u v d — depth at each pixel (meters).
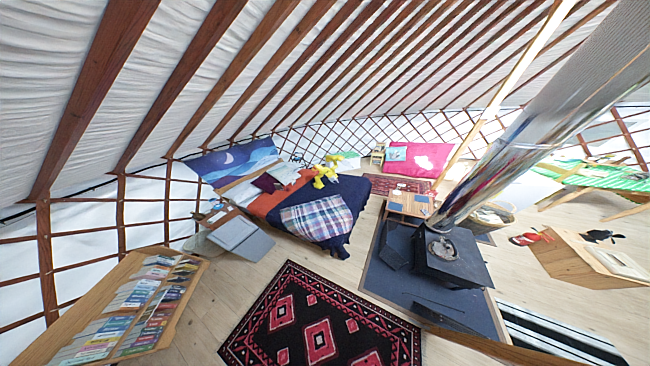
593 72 0.422
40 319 0.846
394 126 3.583
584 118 0.481
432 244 1.133
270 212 1.702
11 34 0.263
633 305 1.094
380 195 2.599
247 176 2.339
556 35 1.210
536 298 1.179
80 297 0.971
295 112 2.091
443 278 1.156
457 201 0.953
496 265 1.421
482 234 1.724
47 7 0.257
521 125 0.586
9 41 0.266
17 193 0.754
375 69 1.470
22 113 0.397
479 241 1.647
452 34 1.170
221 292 1.428
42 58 0.317
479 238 1.682
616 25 0.377
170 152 1.408
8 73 0.304
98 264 1.092
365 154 4.278
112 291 1.045
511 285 1.269
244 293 1.402
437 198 2.386
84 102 0.446
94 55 0.360
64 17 0.278
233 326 1.191
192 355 1.070
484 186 0.789
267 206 1.821
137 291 1.057
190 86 0.689
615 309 1.084
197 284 1.517
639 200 1.572
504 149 0.655
